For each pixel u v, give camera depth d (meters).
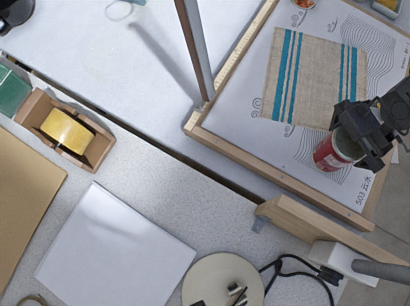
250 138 0.599
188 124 0.577
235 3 0.721
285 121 0.608
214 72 0.659
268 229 0.538
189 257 0.517
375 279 0.335
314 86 0.632
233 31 0.693
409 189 1.323
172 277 0.506
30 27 0.716
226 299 0.478
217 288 0.484
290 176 0.575
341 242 0.348
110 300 0.493
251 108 0.618
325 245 0.382
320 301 0.496
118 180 0.568
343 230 0.344
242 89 0.632
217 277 0.491
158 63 0.668
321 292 0.501
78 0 0.739
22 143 0.584
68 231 0.530
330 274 0.383
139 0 0.729
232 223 0.543
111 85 0.653
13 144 0.584
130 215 0.539
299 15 0.695
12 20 0.672
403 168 1.356
